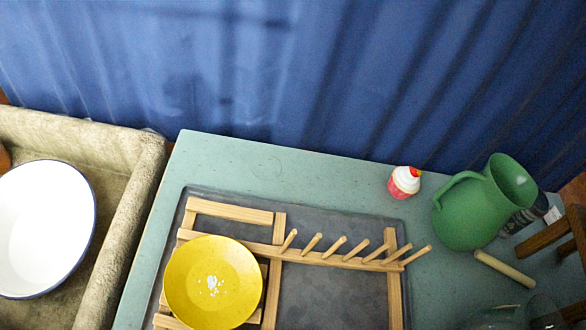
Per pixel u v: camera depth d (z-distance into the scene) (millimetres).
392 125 606
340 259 437
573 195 1581
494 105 490
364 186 572
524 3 316
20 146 747
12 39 579
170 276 397
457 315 394
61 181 646
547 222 505
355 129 626
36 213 627
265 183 566
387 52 468
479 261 460
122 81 635
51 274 539
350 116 609
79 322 373
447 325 385
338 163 608
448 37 417
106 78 611
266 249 445
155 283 419
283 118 644
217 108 628
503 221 382
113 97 656
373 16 436
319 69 509
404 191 524
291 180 574
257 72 548
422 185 579
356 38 470
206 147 615
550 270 426
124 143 624
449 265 459
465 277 440
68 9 506
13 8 517
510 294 406
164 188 545
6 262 528
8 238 573
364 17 437
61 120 638
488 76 436
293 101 590
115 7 501
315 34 463
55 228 610
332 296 427
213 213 487
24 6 496
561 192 1604
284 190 558
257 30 479
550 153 541
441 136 569
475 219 410
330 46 471
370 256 407
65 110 766
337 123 643
